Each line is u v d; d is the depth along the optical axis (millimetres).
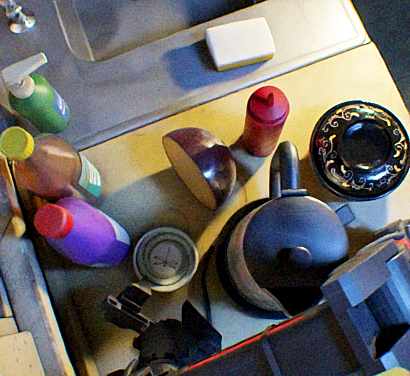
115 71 847
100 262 663
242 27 813
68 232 554
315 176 761
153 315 772
